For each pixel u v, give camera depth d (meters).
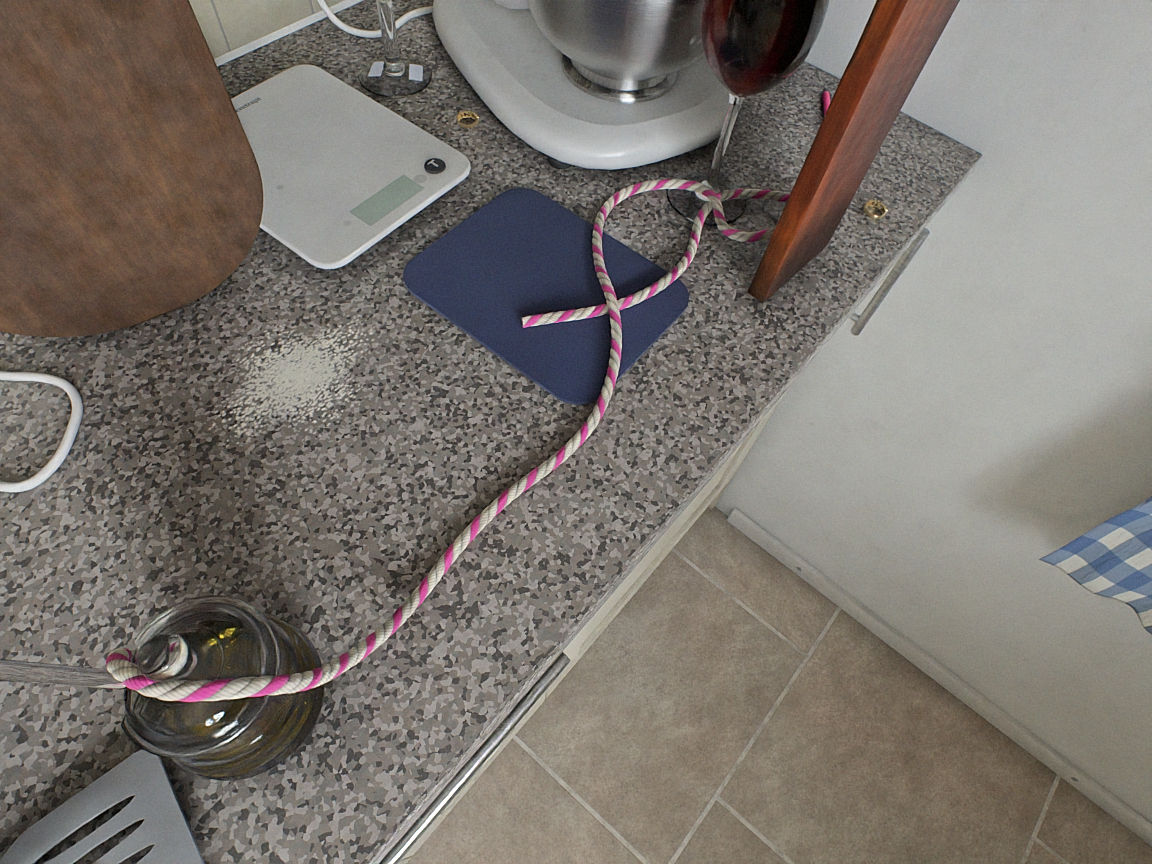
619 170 0.596
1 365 0.446
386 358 0.475
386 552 0.405
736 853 1.135
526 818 1.136
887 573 1.207
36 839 0.312
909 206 0.606
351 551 0.403
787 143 0.637
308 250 0.495
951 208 0.715
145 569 0.387
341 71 0.635
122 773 0.324
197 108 0.381
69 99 0.344
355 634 0.379
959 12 0.597
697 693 1.263
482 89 0.603
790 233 0.470
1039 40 0.572
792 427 1.122
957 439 0.909
